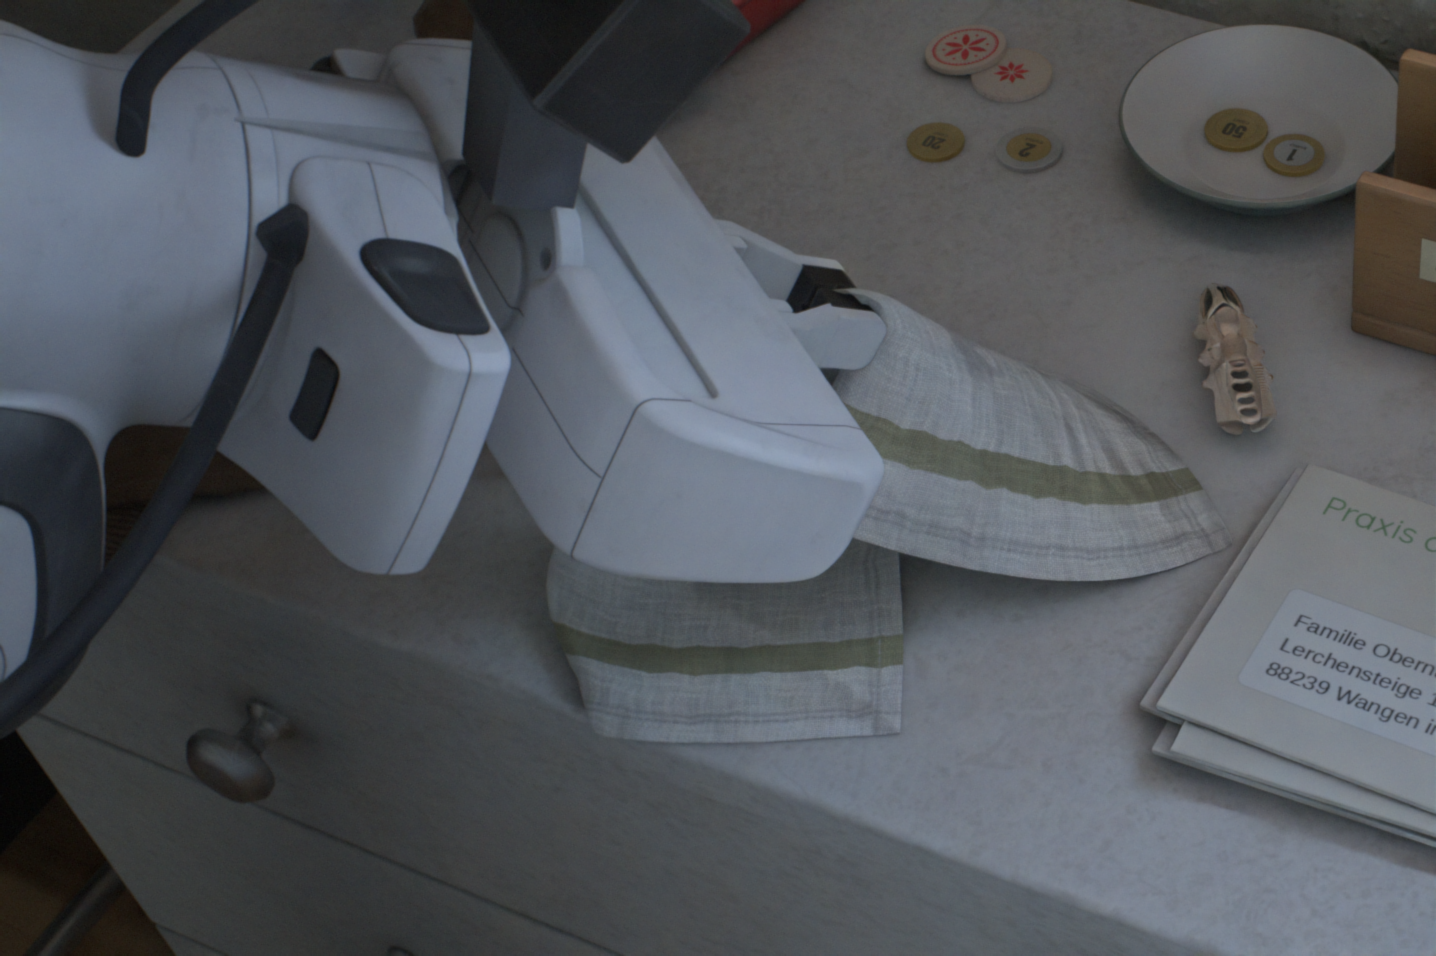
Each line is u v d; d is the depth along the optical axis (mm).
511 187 552
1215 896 655
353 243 497
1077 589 729
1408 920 650
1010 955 722
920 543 681
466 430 497
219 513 744
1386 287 784
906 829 668
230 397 465
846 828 676
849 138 874
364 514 502
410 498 500
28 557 486
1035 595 727
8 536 481
